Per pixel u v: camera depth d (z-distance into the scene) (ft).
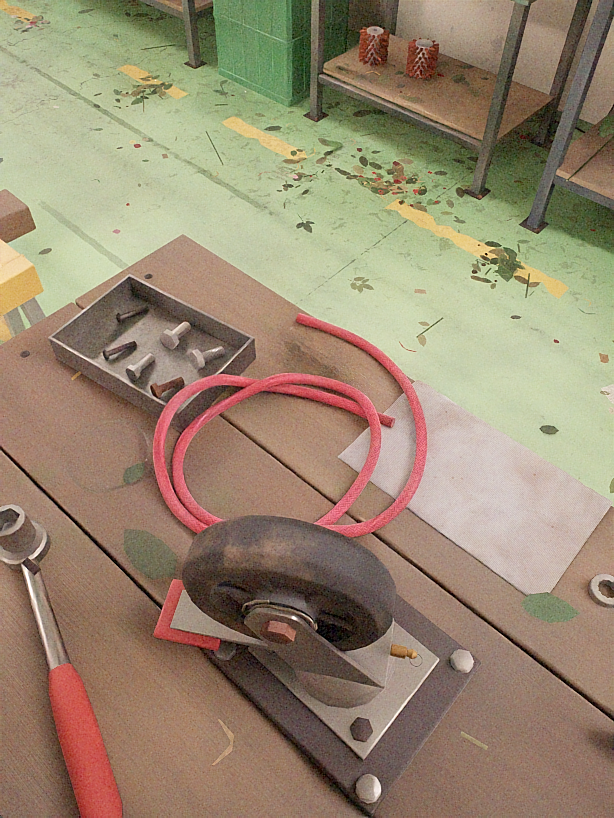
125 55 9.424
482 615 1.626
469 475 1.862
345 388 2.002
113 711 1.472
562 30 8.039
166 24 10.069
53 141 8.016
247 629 1.361
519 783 1.398
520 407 5.589
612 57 7.842
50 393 2.029
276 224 7.079
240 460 1.888
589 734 1.459
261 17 8.012
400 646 1.415
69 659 1.540
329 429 1.959
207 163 7.773
